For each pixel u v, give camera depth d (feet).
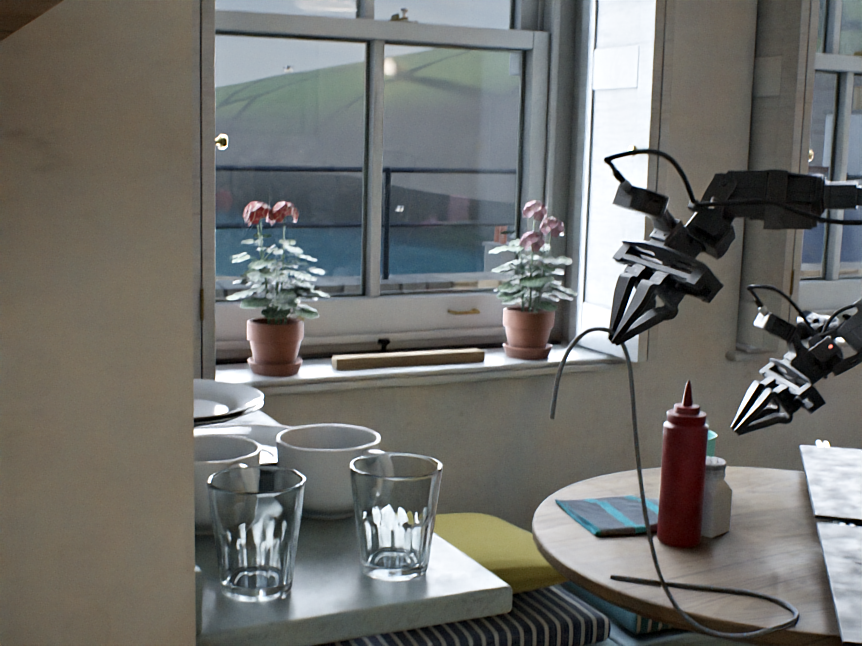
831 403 8.700
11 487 2.219
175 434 2.340
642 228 7.244
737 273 8.125
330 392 6.955
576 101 7.967
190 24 2.226
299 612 2.676
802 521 5.195
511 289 7.423
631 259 4.402
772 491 5.645
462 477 7.434
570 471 7.782
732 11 7.764
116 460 2.297
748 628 4.046
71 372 2.234
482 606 2.836
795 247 7.769
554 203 8.081
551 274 8.160
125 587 2.345
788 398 5.308
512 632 5.907
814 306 9.265
